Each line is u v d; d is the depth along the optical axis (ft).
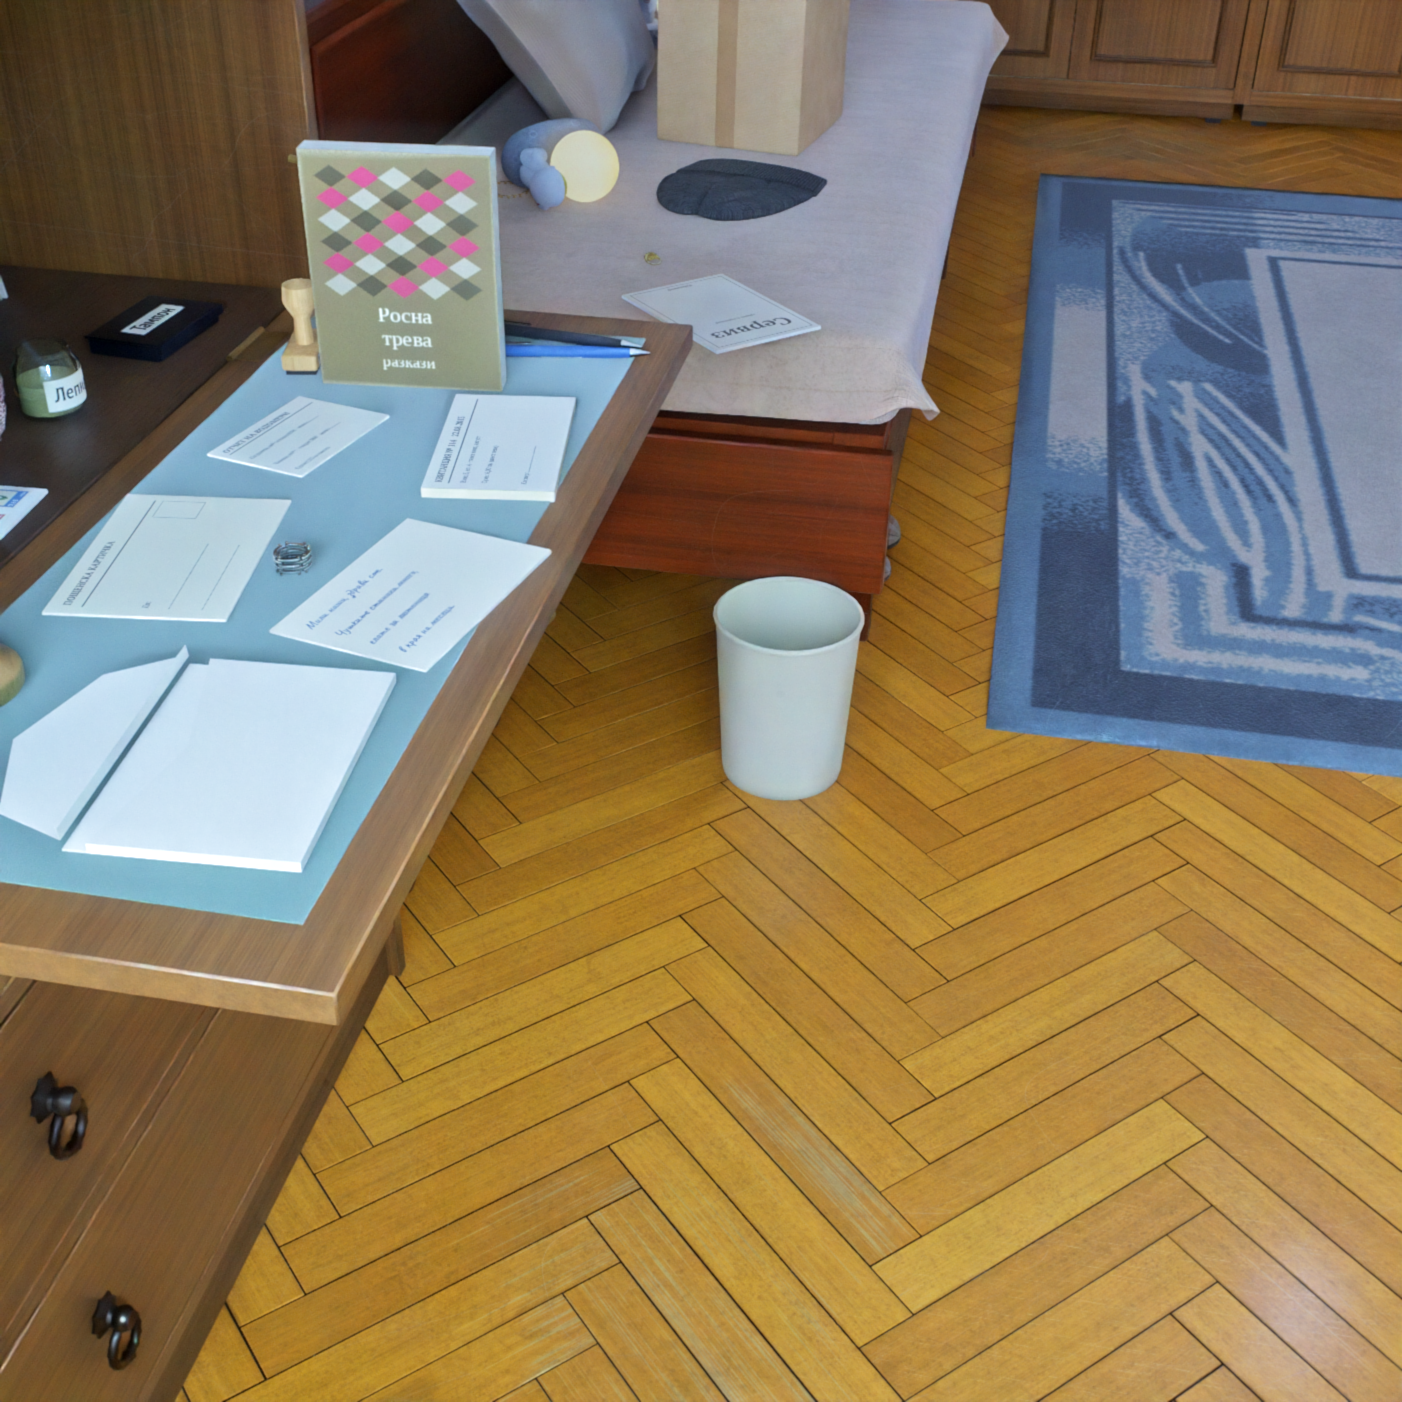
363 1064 5.641
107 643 3.131
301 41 4.301
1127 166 14.178
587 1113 5.477
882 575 6.907
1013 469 9.357
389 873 2.599
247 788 2.738
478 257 3.920
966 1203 5.196
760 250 7.317
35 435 3.865
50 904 2.529
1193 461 9.471
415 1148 5.347
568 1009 5.868
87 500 3.604
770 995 5.938
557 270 7.077
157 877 2.581
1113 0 14.852
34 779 2.760
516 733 7.237
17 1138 3.557
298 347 4.176
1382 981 6.038
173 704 2.960
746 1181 5.256
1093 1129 5.449
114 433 3.879
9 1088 3.503
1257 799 6.920
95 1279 3.976
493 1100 5.518
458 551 3.425
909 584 8.336
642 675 7.626
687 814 6.787
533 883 6.422
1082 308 11.396
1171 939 6.207
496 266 3.943
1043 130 15.045
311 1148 5.341
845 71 9.900
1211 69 14.998
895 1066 5.666
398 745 2.875
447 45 8.961
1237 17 14.738
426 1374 4.684
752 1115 5.479
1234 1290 4.947
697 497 6.870
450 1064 5.647
